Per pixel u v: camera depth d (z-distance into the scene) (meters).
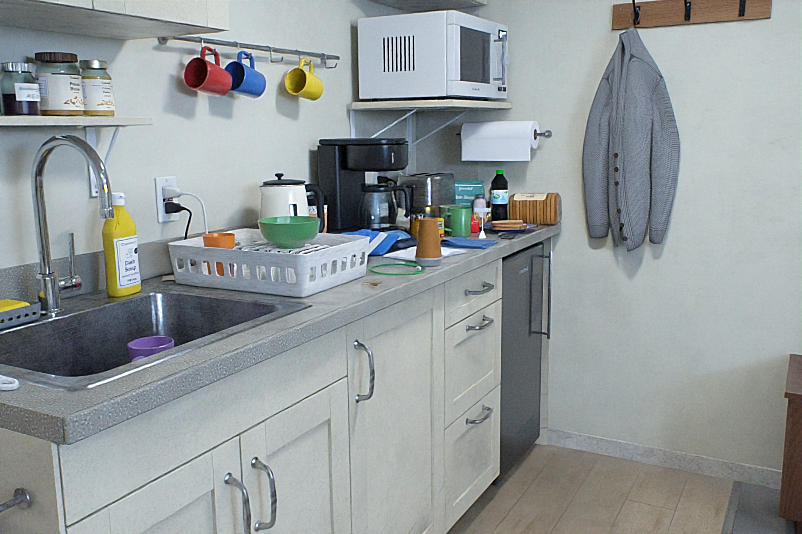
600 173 2.729
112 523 1.120
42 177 1.500
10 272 1.569
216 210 2.123
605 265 2.851
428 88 2.508
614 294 2.853
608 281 2.856
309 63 2.286
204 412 1.273
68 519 1.051
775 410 2.654
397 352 1.884
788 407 2.236
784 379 2.623
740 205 2.595
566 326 2.965
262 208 2.115
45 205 1.516
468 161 3.043
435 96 2.505
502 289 2.535
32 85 1.482
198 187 2.054
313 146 2.507
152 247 1.899
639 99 2.606
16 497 1.046
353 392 1.696
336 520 1.676
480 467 2.453
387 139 2.350
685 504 2.587
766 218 2.564
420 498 2.070
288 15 2.338
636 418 2.895
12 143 1.574
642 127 2.617
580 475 2.804
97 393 1.084
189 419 1.243
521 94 2.893
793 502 2.275
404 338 1.911
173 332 1.748
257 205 2.278
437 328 2.061
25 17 1.427
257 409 1.398
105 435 1.095
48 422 1.011
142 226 1.894
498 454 2.571
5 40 1.545
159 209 1.930
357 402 1.709
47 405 1.040
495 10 2.886
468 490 2.357
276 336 1.373
